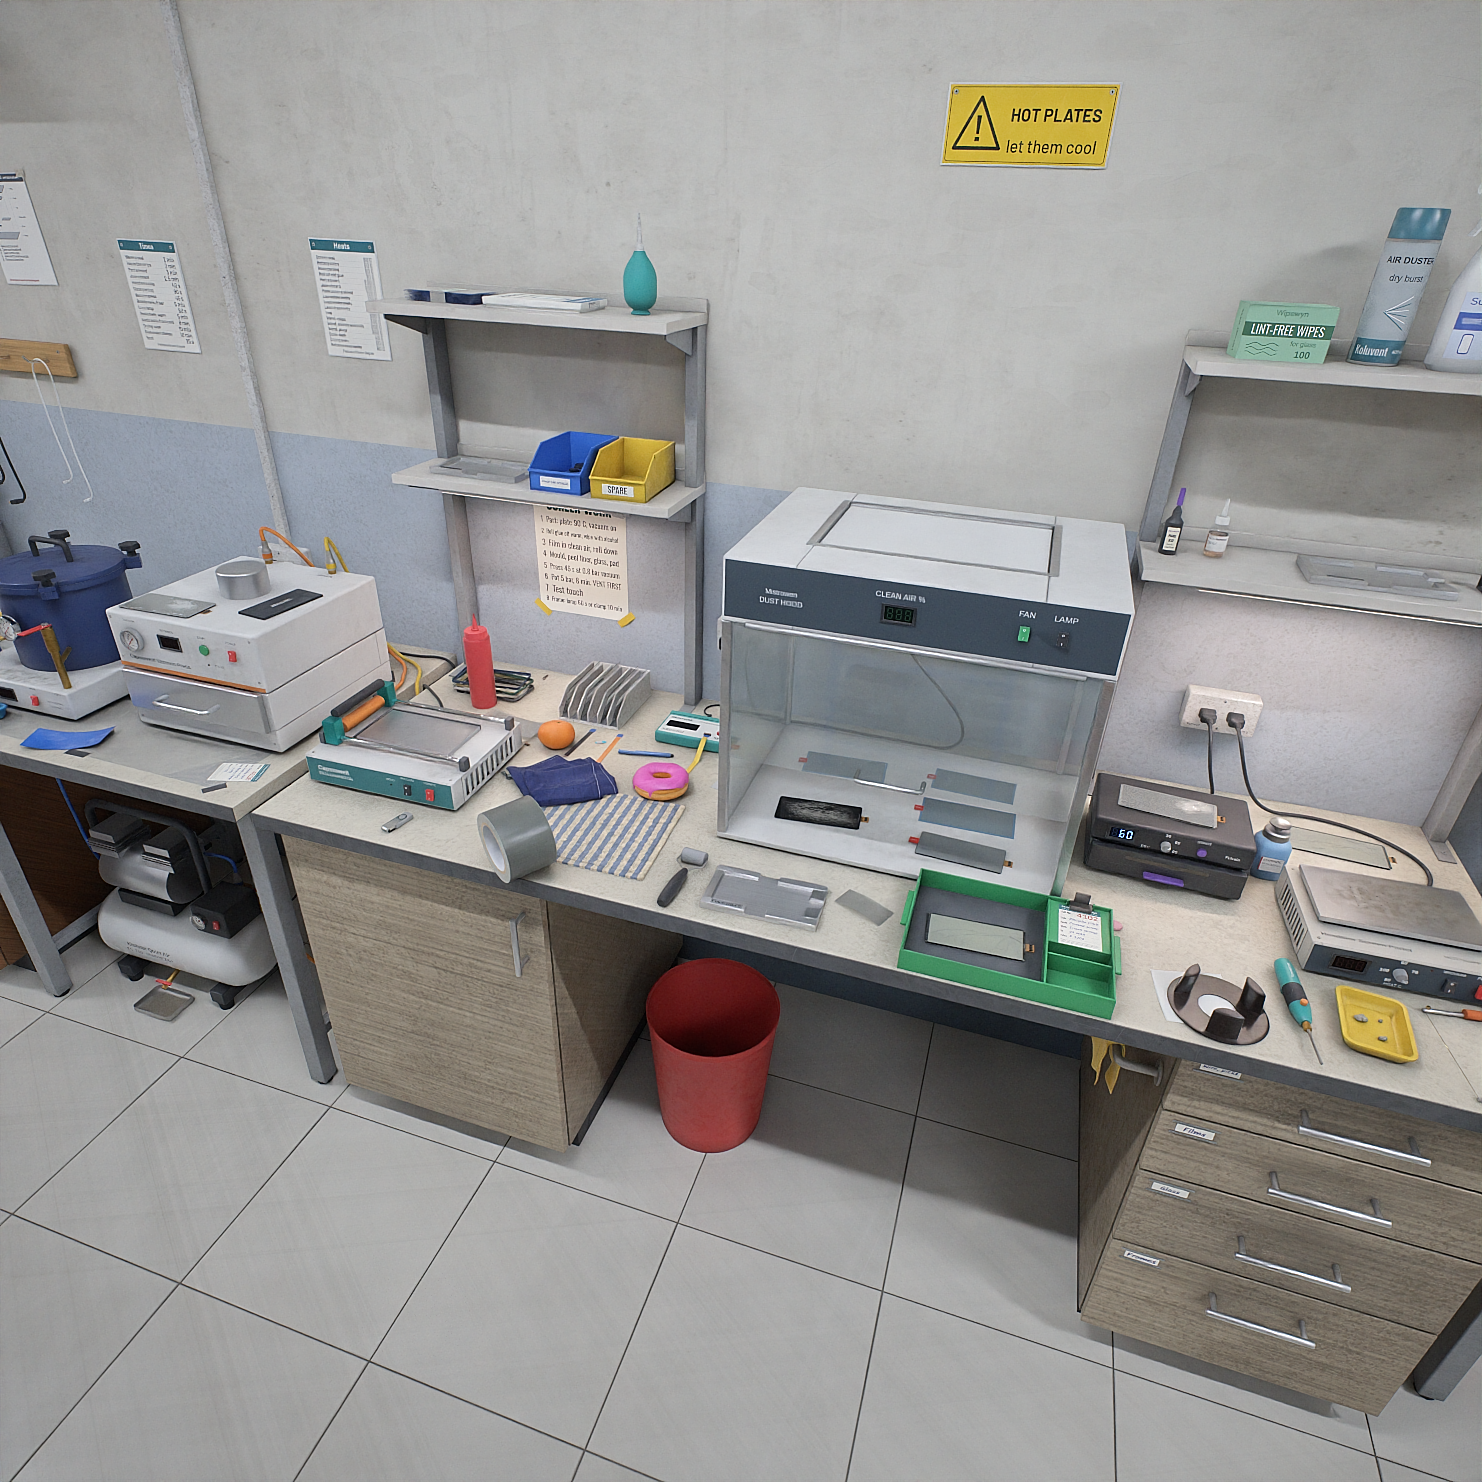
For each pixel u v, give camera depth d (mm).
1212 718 1647
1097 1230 1589
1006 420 1585
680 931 1416
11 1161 1874
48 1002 2240
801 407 1681
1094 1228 1616
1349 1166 1271
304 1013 1940
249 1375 1549
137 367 2096
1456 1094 1162
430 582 2123
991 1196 1875
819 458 1714
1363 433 1435
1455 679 1557
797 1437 1496
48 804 2264
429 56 1599
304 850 1655
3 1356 1562
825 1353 1608
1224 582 1407
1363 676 1599
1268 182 1330
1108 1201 1547
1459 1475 1480
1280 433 1469
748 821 1603
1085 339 1492
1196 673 1684
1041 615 1230
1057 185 1408
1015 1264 1755
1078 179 1397
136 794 1682
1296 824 1677
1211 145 1330
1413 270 1231
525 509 1957
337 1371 1558
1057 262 1455
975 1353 1615
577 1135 1926
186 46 1721
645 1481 1438
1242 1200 1359
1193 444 1514
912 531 1476
